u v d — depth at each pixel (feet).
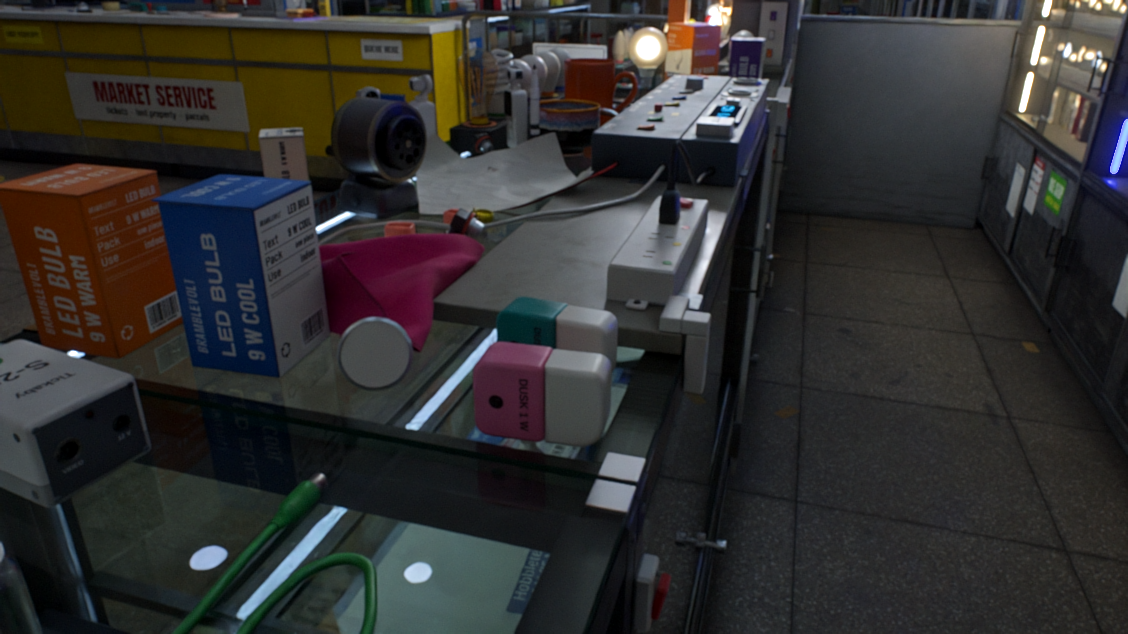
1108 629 5.071
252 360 1.733
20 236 1.742
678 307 1.886
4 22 15.314
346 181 2.879
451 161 3.652
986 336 9.175
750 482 6.492
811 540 5.836
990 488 6.453
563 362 1.461
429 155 3.554
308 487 1.312
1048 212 9.638
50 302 1.797
